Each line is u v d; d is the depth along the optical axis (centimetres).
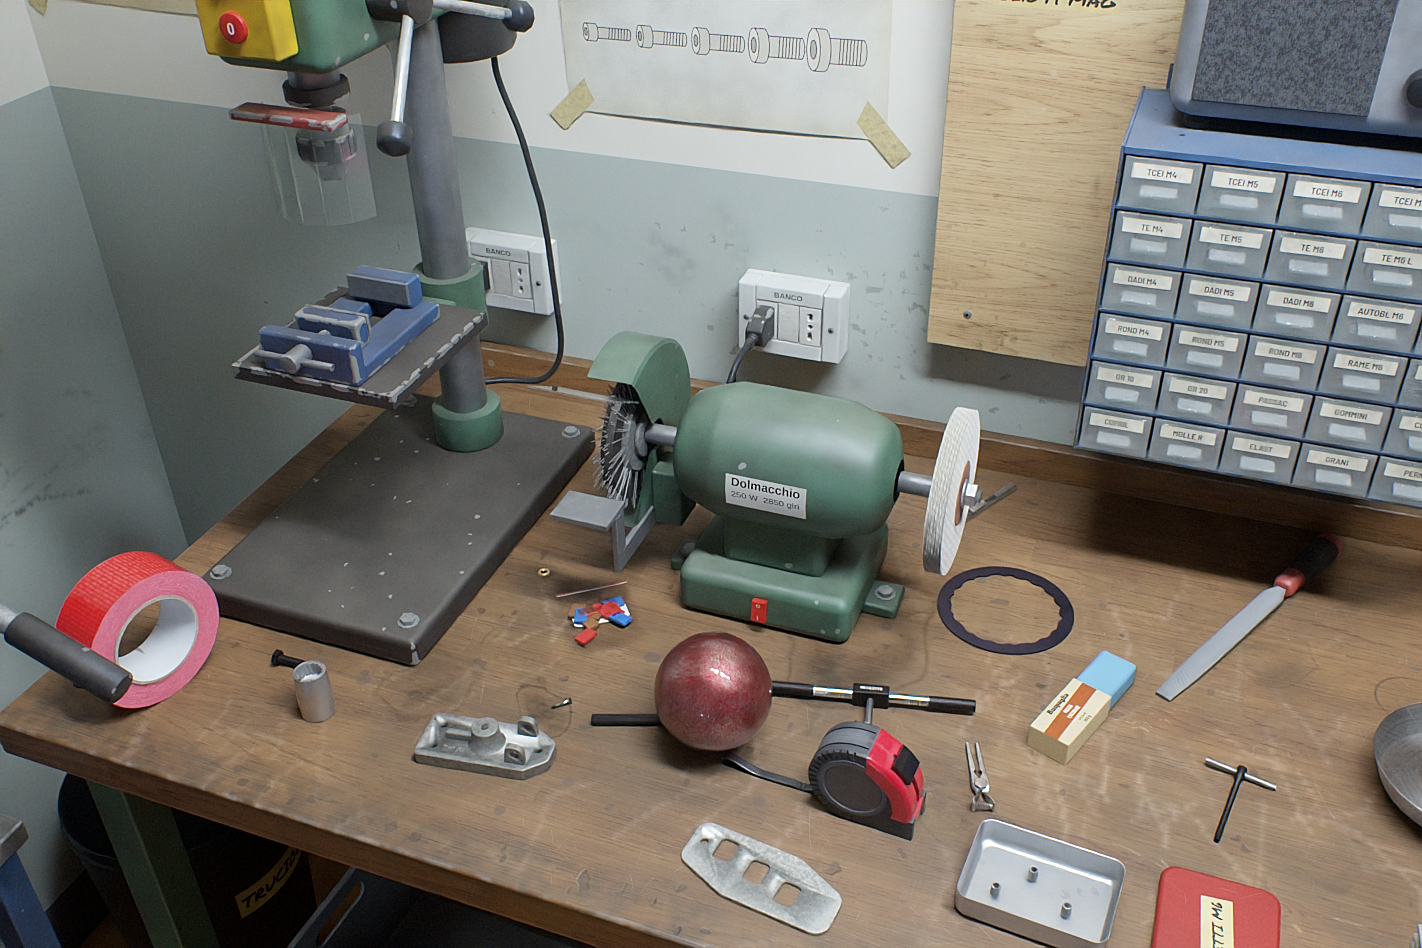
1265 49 102.3
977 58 121.9
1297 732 112.8
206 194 169.1
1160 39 115.3
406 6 105.6
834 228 139.6
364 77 150.9
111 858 169.6
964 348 141.6
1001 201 128.3
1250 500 136.7
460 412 143.9
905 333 143.2
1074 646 122.3
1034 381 140.6
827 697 117.4
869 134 132.5
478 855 103.7
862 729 103.8
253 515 141.9
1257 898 97.7
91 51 163.4
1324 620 124.6
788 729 114.3
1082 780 108.8
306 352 116.1
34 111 167.4
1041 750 111.2
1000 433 145.0
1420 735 110.4
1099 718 113.0
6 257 167.6
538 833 105.4
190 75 159.8
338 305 127.1
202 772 111.5
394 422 150.9
